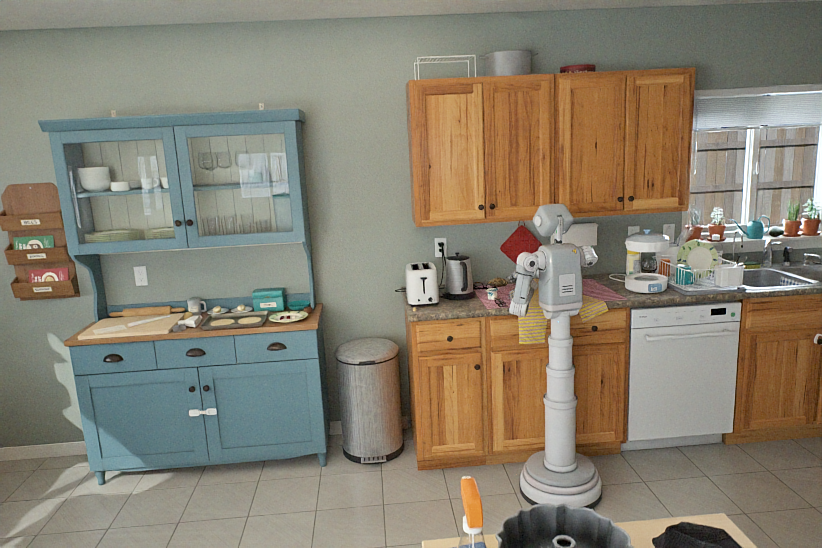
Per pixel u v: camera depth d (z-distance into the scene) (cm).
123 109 343.5
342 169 359.4
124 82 340.7
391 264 373.3
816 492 305.9
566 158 335.5
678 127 337.4
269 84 346.7
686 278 335.6
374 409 346.4
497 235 374.6
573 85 327.7
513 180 336.5
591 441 337.9
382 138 357.6
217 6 300.0
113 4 285.7
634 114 333.4
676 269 338.2
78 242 324.8
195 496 329.6
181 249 360.0
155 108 344.7
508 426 333.1
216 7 302.0
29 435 377.9
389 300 377.8
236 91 346.1
